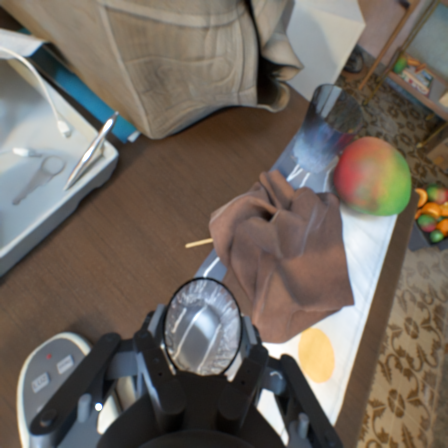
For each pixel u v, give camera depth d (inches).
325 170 15.89
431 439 45.99
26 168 11.15
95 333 9.71
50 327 9.47
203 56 8.76
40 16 10.32
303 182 15.08
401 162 12.63
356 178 12.75
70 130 12.40
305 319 11.69
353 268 13.46
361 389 11.09
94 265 10.68
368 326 12.35
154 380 4.24
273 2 9.37
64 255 10.57
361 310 12.56
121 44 8.53
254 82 10.65
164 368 4.55
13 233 9.99
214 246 11.71
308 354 11.13
